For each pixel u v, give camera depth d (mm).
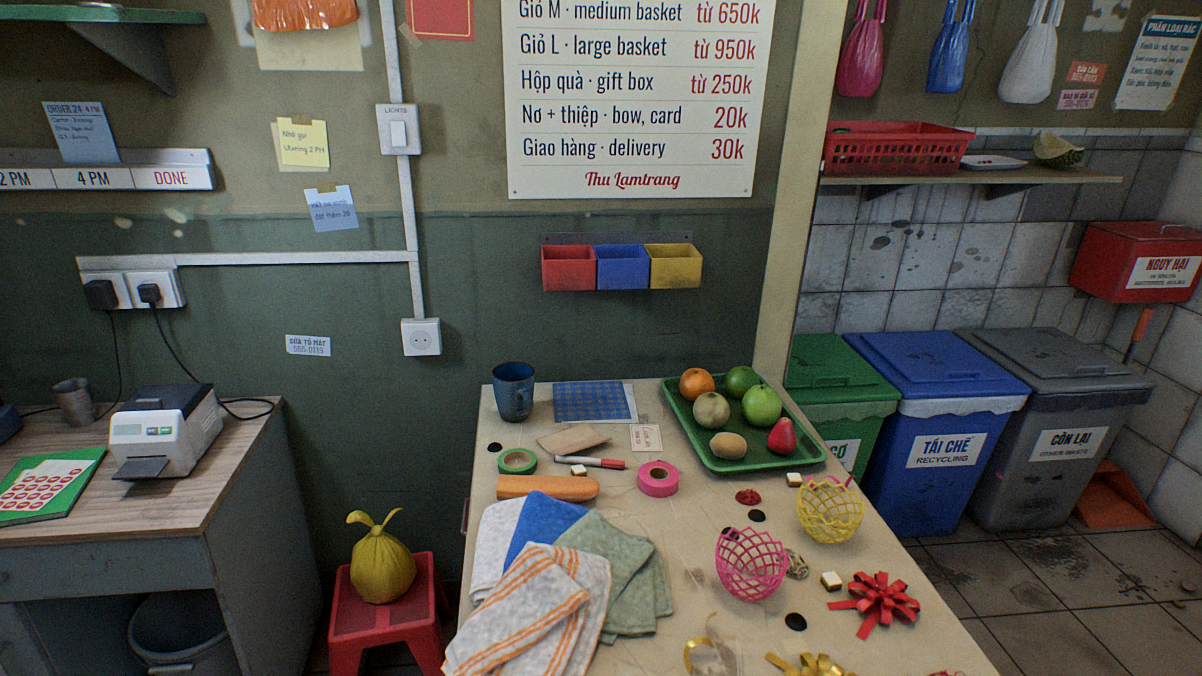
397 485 1717
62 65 1215
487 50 1284
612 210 1453
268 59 1249
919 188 2144
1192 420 2183
